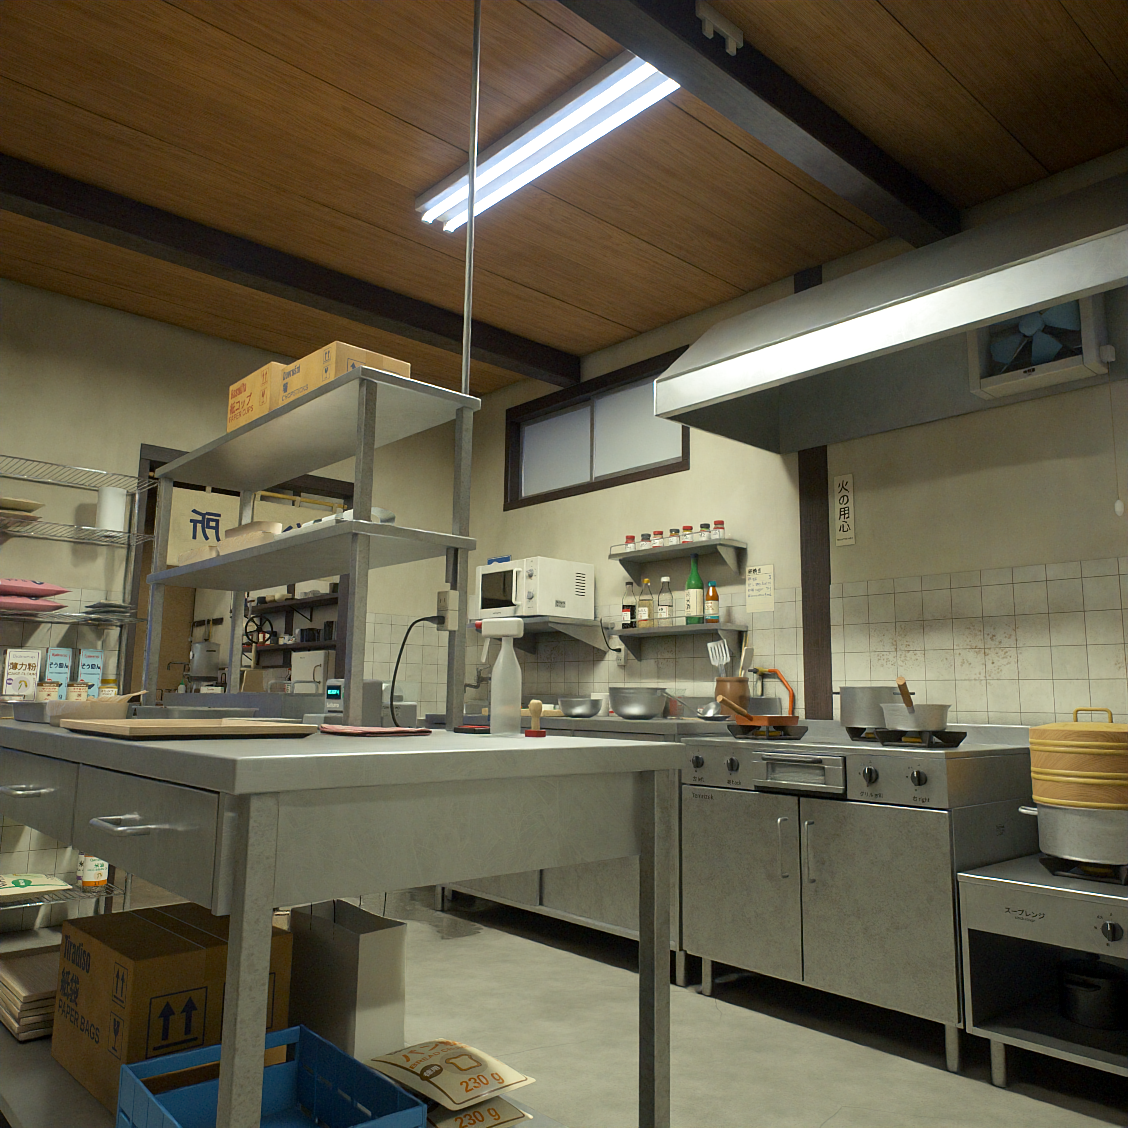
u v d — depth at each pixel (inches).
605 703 157.32
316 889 43.12
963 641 117.46
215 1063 65.73
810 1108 82.94
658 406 122.83
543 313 159.37
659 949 56.30
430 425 84.95
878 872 97.60
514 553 188.34
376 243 135.66
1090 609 106.85
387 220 129.23
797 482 139.08
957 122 105.61
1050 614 110.04
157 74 99.39
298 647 241.90
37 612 135.44
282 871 42.11
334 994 72.30
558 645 174.91
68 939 72.33
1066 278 85.51
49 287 151.94
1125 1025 88.41
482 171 113.86
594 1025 103.37
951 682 118.01
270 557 84.06
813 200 122.39
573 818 54.27
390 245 136.20
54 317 153.35
